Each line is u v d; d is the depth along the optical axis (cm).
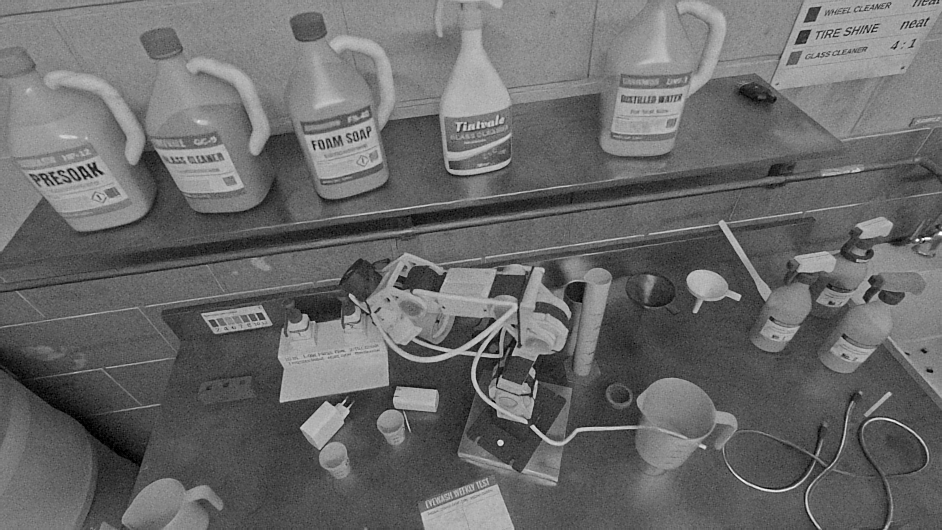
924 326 144.2
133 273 100.9
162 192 77.8
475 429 97.4
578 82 89.7
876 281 87.1
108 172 66.9
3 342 116.4
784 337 103.8
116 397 137.7
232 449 100.8
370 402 106.2
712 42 67.4
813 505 86.6
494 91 67.3
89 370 128.2
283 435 102.2
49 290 107.0
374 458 97.5
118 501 123.2
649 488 90.3
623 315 117.8
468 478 93.7
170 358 129.2
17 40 72.4
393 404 105.5
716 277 110.1
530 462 93.1
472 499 90.8
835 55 91.9
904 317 139.5
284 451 99.8
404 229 102.6
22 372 124.9
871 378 102.5
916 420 95.8
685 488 89.9
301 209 72.5
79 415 142.1
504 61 84.7
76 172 64.9
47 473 103.3
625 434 97.6
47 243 70.9
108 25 72.6
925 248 128.3
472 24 60.9
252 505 92.8
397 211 71.4
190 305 116.1
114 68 76.9
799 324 100.9
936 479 88.2
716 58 68.9
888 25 89.0
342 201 73.2
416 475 94.7
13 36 72.0
